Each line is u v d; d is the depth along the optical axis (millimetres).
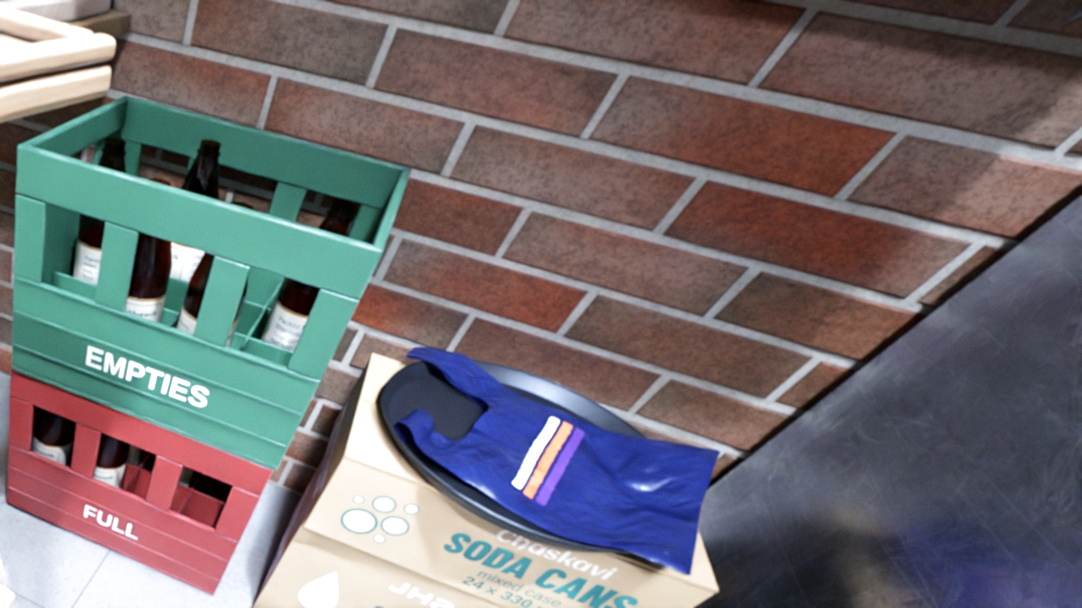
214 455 803
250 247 612
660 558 603
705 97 628
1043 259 554
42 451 979
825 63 580
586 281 769
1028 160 563
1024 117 549
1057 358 508
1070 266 530
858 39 563
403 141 765
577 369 834
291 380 685
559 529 656
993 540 494
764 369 743
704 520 814
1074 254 531
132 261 679
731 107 624
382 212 786
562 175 716
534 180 730
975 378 564
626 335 785
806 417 729
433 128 743
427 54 704
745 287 706
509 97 695
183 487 998
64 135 713
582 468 727
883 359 665
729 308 722
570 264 765
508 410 786
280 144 785
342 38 730
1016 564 472
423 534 739
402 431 747
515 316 828
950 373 588
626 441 760
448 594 787
